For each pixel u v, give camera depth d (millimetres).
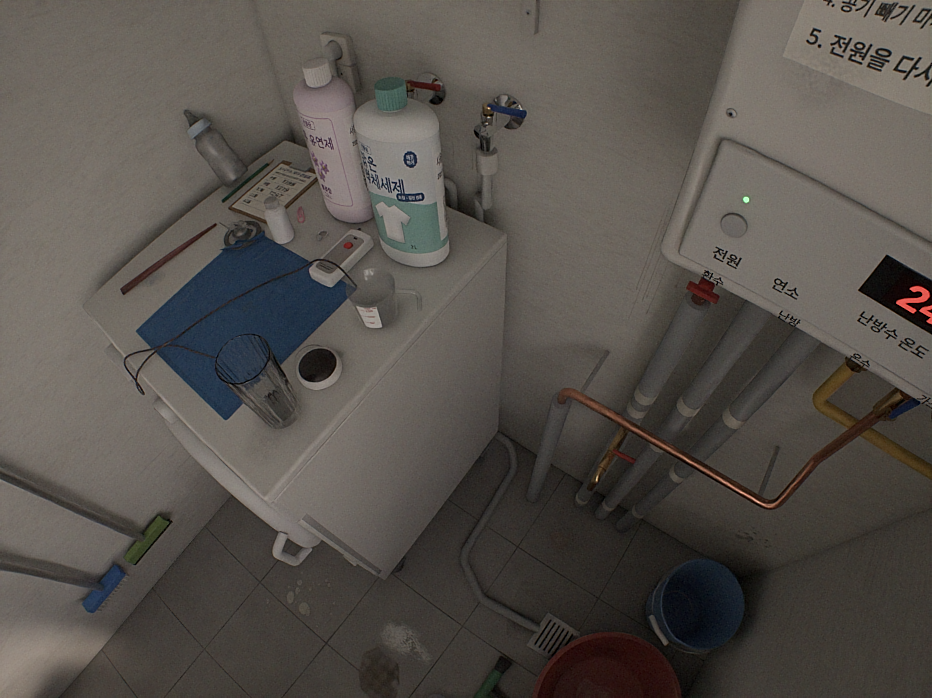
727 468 1029
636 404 934
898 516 758
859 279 315
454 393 1006
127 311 775
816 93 253
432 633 1359
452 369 928
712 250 393
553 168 743
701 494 1181
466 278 781
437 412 976
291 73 933
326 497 738
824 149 276
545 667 1178
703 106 521
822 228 310
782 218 328
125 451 1112
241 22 826
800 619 914
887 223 273
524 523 1534
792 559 1120
